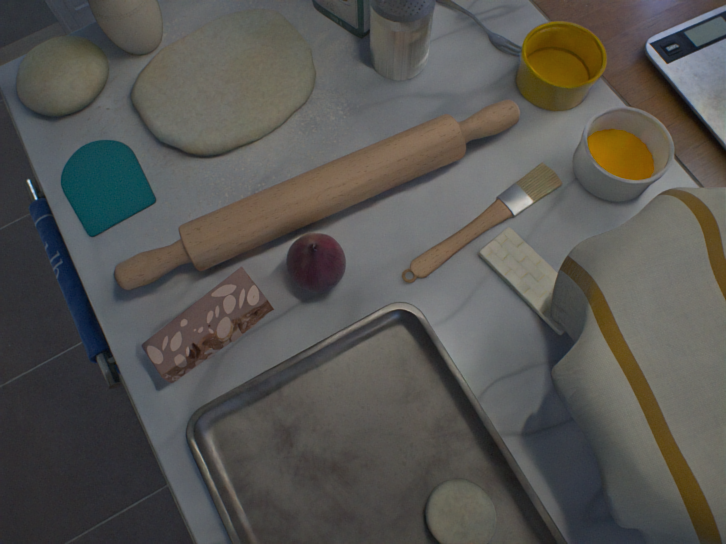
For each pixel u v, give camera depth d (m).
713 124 0.609
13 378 1.491
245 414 0.533
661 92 0.647
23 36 1.898
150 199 0.613
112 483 1.391
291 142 0.636
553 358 0.544
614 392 0.397
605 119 0.594
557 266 0.576
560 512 0.497
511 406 0.530
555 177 0.602
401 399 0.534
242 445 0.523
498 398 0.533
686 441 0.391
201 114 0.626
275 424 0.529
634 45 0.671
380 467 0.513
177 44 0.662
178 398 0.541
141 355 0.556
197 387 0.544
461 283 0.573
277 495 0.507
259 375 0.533
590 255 0.466
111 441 1.426
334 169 0.566
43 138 0.648
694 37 0.650
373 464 0.514
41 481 1.396
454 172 0.617
